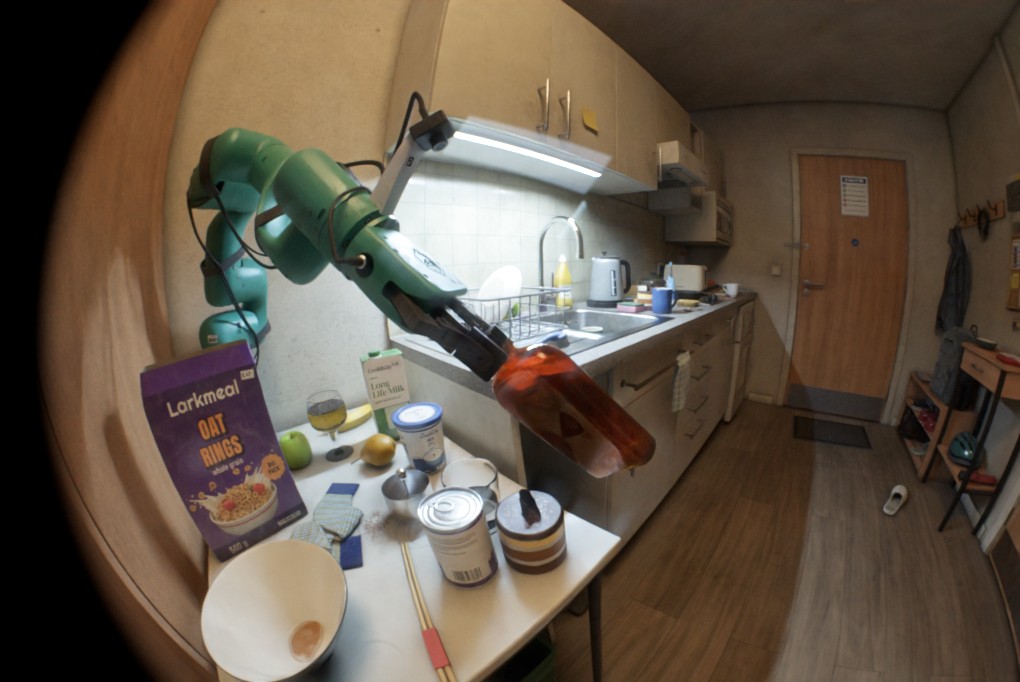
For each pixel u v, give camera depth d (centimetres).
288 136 46.8
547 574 33.2
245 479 25.3
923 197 145.2
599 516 92.3
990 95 56.2
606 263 135.4
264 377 53.1
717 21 112.9
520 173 112.1
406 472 40.3
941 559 68.8
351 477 46.2
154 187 17.5
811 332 219.1
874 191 167.9
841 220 188.6
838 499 126.8
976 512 75.9
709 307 143.6
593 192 151.1
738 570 98.8
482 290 90.7
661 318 111.6
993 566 48.0
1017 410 65.7
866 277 186.1
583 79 89.9
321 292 64.8
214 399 22.3
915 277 162.4
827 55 115.9
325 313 66.5
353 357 74.7
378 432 58.0
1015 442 62.4
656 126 135.3
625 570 104.4
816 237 202.9
